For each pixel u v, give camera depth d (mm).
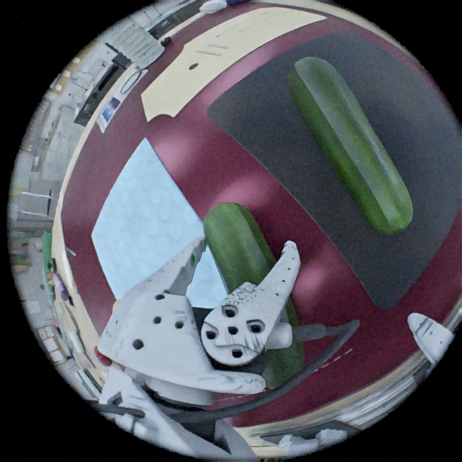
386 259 103
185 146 162
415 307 89
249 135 138
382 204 74
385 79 92
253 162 140
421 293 88
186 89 167
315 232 125
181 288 82
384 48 81
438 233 82
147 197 172
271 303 52
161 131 176
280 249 133
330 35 106
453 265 72
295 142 127
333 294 118
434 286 82
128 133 201
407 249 96
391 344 93
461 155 59
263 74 135
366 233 109
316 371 116
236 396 141
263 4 136
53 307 982
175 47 193
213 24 170
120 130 212
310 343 121
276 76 131
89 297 249
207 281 147
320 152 121
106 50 562
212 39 163
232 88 145
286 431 103
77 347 302
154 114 182
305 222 127
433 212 85
